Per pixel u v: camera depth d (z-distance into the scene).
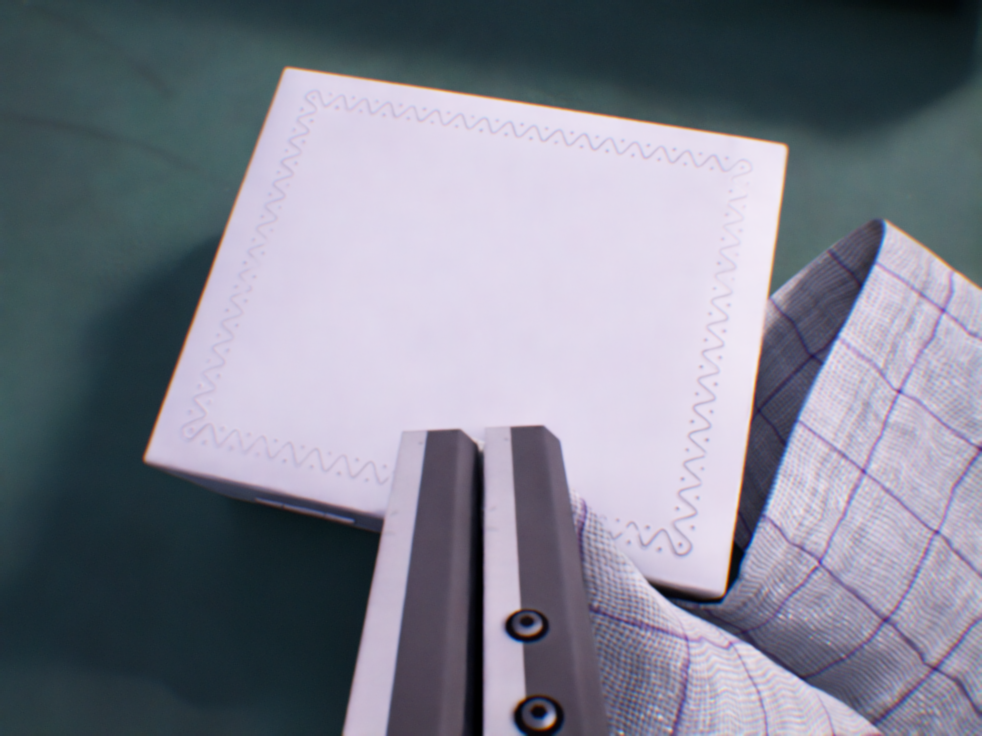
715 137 0.141
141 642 0.158
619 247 0.134
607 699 0.108
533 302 0.132
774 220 0.135
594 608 0.106
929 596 0.134
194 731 0.153
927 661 0.138
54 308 0.183
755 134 0.183
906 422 0.138
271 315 0.135
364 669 0.061
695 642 0.110
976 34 0.187
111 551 0.164
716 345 0.128
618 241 0.134
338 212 0.140
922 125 0.181
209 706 0.154
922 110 0.182
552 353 0.129
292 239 0.139
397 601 0.068
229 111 0.195
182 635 0.158
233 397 0.131
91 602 0.162
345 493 0.126
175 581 0.162
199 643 0.158
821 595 0.129
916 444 0.137
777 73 0.188
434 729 0.055
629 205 0.136
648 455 0.123
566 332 0.130
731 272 0.132
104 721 0.154
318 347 0.133
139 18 0.206
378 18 0.201
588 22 0.196
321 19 0.202
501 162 0.141
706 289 0.131
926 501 0.136
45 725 0.155
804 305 0.165
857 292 0.166
